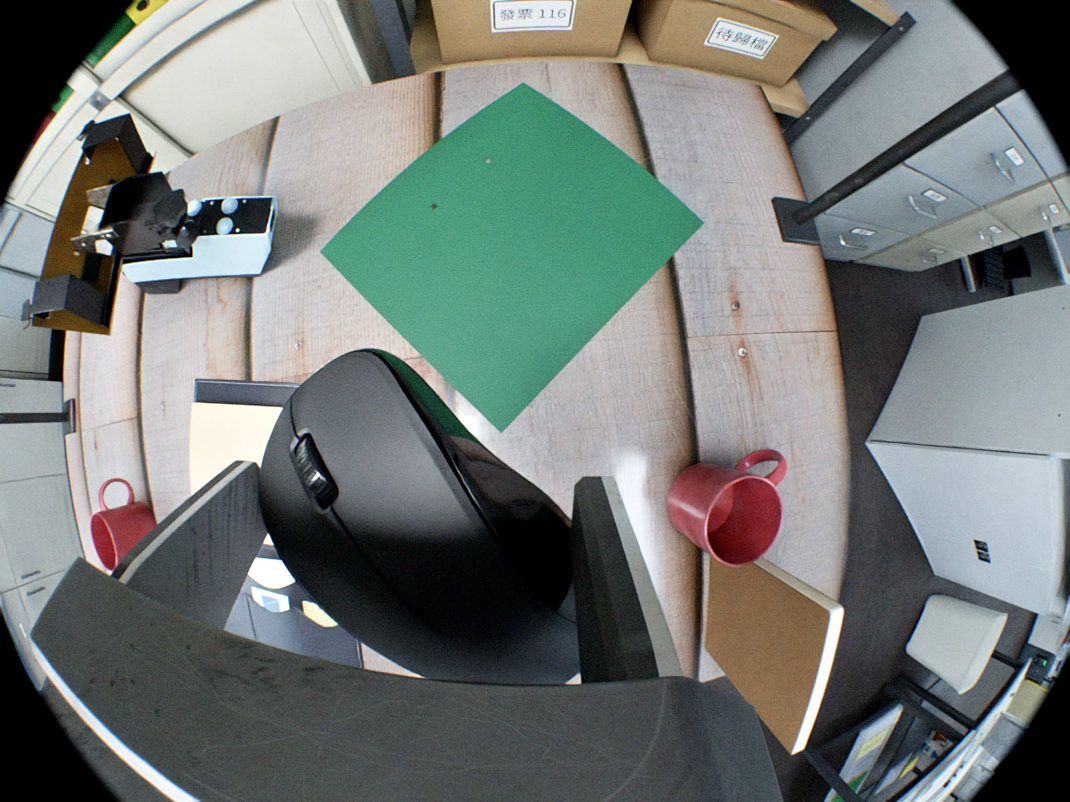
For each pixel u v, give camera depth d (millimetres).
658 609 54
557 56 588
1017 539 561
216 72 329
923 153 410
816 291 424
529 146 402
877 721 1008
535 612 80
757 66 562
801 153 775
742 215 419
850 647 1177
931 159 415
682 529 376
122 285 370
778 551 421
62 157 197
